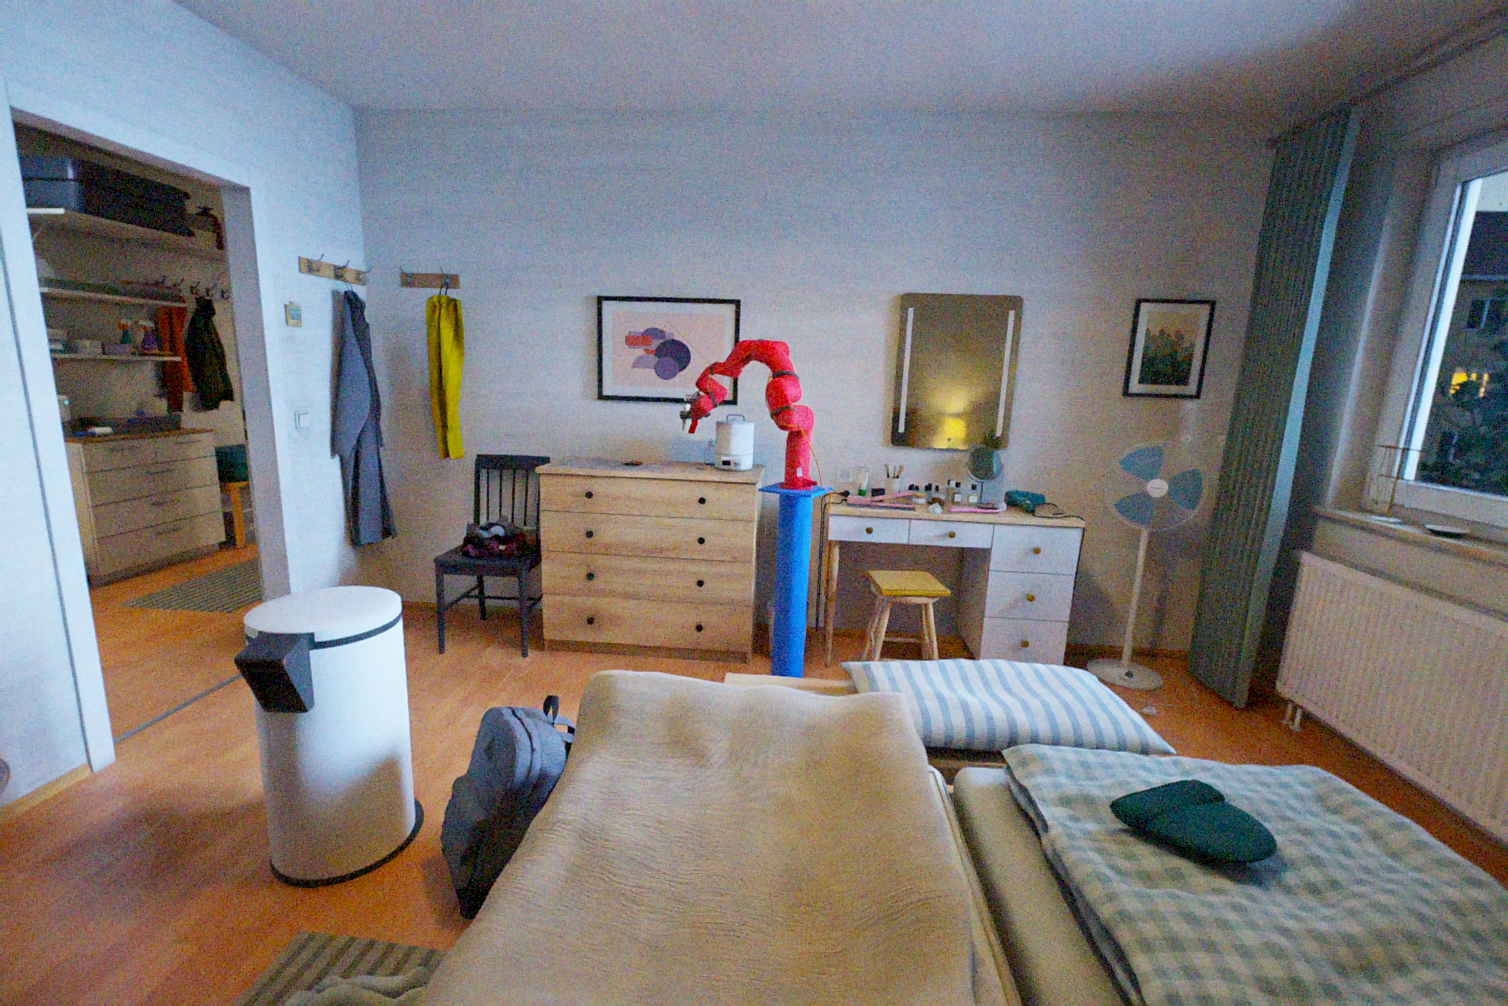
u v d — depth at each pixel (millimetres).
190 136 2384
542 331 3337
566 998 726
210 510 4503
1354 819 1184
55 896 1656
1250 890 992
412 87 2942
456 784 1732
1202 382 3096
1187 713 2794
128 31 2152
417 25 2399
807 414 2492
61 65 1967
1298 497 2847
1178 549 3270
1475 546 2079
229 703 2605
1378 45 2306
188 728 2421
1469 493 2230
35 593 1969
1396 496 2496
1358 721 2347
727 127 3085
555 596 3109
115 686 2706
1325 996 826
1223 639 2877
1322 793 1260
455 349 3319
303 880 1711
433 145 3213
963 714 1606
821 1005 762
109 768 2172
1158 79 2617
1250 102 2796
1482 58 2105
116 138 2117
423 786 2136
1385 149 2453
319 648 1610
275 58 2704
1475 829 2045
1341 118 2391
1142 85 2674
